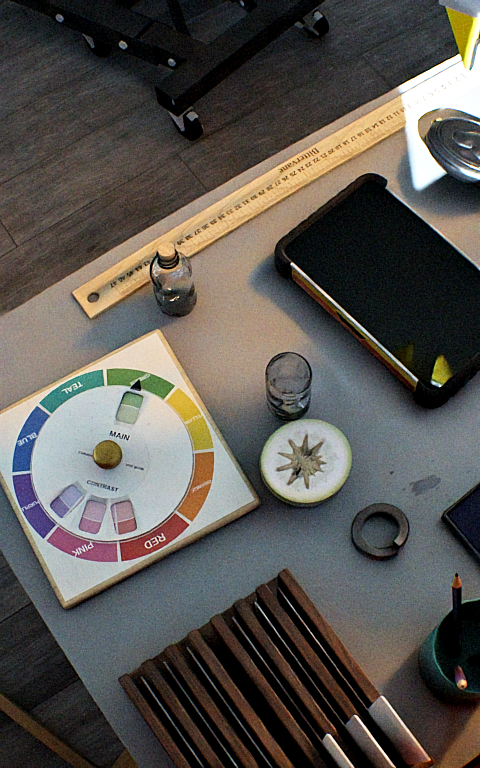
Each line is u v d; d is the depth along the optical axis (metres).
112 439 0.908
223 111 2.055
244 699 0.759
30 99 2.092
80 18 2.000
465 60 0.716
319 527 0.887
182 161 2.008
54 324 0.975
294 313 0.970
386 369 0.944
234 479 0.893
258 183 1.024
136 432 0.911
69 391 0.931
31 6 2.072
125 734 0.821
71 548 0.873
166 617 0.861
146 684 0.773
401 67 2.090
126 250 1.004
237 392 0.940
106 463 0.875
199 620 0.859
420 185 1.023
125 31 1.967
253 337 0.961
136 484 0.891
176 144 2.026
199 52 1.935
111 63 2.122
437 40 2.120
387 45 2.116
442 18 2.147
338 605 0.860
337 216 0.972
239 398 0.938
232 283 0.985
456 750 0.805
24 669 1.625
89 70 2.117
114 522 0.881
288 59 2.107
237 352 0.956
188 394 0.926
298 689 0.760
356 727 0.676
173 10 1.921
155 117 2.056
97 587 0.859
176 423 0.913
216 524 0.878
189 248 0.996
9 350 0.966
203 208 1.020
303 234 0.966
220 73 1.948
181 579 0.873
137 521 0.878
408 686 0.829
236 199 1.017
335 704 0.771
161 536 0.875
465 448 0.911
